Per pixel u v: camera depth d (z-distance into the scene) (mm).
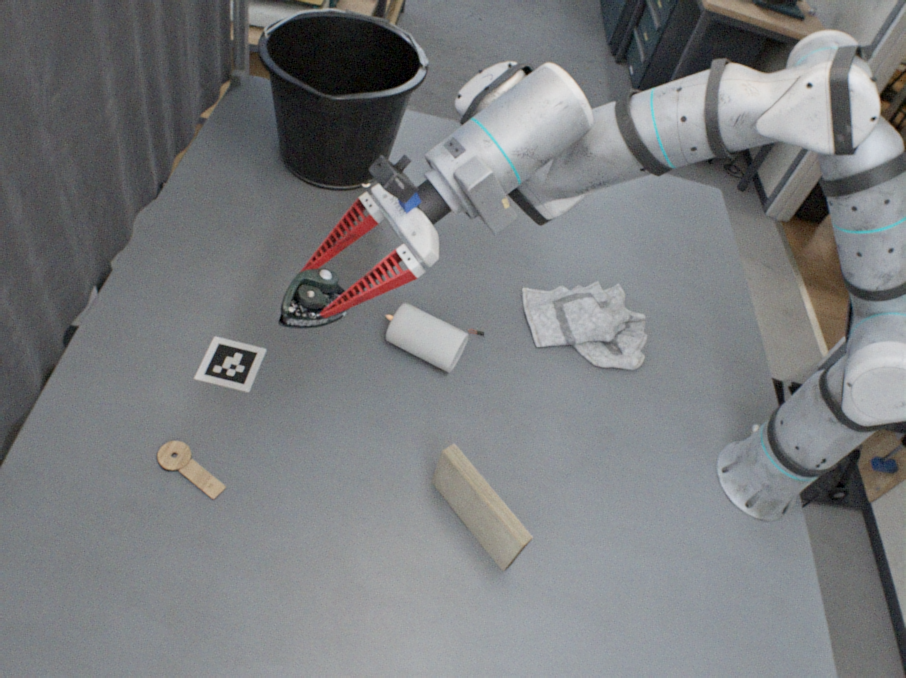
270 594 874
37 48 792
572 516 1047
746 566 1053
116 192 1107
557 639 918
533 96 753
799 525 1125
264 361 1105
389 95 1209
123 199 1140
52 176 898
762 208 3296
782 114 707
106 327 1078
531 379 1204
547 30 4052
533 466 1090
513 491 1053
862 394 865
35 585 807
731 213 3198
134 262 1176
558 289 1341
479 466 1069
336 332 1176
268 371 1095
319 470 1004
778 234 3180
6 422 918
